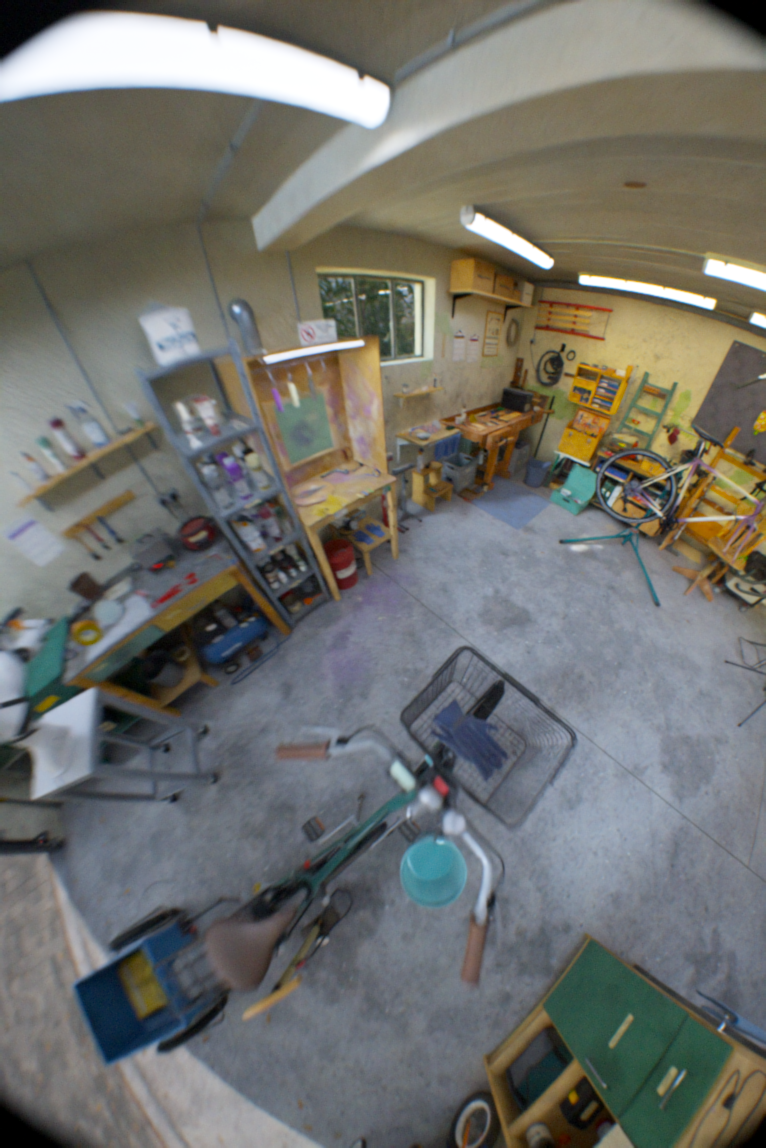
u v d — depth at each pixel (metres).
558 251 1.126
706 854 0.755
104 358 0.692
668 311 1.385
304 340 0.911
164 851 0.956
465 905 0.873
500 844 1.054
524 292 1.873
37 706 0.748
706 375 1.474
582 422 2.587
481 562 2.357
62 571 0.986
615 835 0.977
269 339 1.175
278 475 1.205
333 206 0.540
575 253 1.087
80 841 0.855
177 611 1.149
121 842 0.928
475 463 2.977
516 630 1.892
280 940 0.403
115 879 0.775
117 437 0.929
